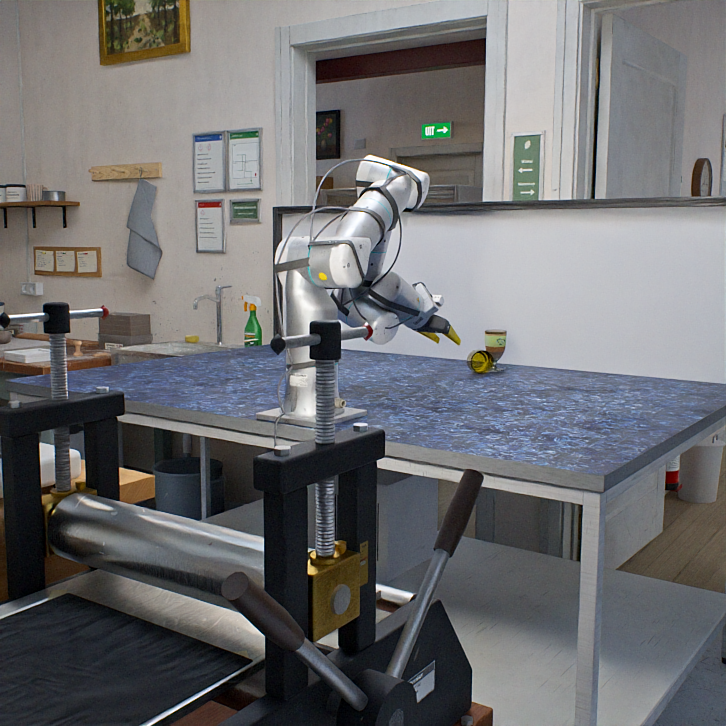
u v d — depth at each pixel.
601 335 2.952
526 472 1.742
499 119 3.155
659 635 2.469
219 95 3.896
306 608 0.926
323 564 0.953
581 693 1.735
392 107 8.583
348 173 8.949
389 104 8.598
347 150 8.926
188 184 4.057
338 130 8.929
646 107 3.427
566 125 3.028
